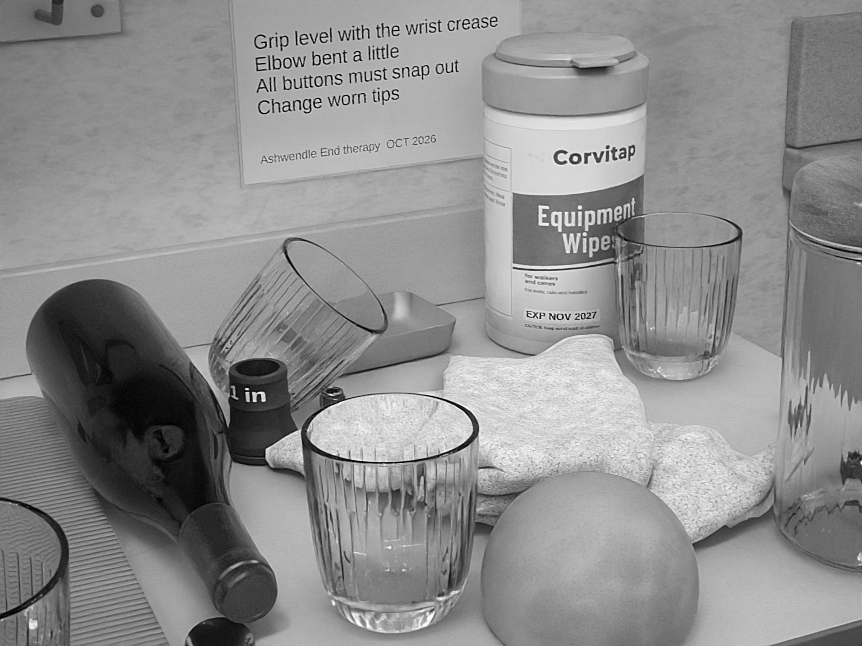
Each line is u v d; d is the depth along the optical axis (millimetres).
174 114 1021
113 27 978
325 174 1077
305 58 1045
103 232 1026
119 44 993
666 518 690
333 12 1043
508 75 975
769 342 1291
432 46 1081
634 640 668
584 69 964
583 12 1124
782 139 1233
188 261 1040
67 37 978
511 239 1011
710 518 768
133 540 798
